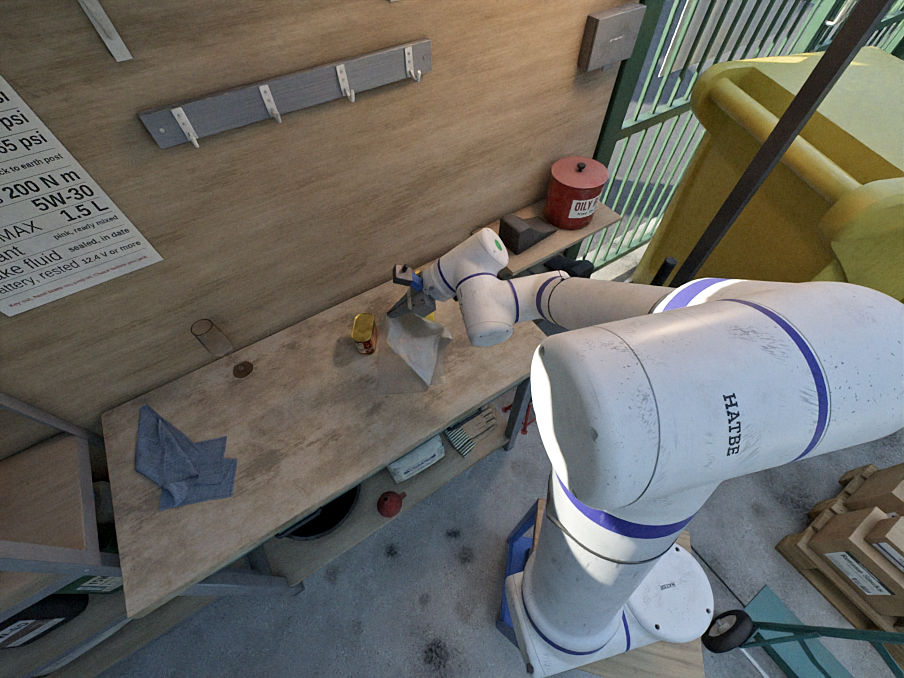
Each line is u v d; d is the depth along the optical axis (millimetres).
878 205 914
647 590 644
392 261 1265
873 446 1866
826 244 1069
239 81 713
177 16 611
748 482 1781
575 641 554
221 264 945
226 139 766
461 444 1721
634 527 305
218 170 797
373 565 1618
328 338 1183
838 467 1812
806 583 1555
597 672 801
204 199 821
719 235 1152
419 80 838
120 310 888
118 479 951
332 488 930
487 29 899
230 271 971
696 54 1568
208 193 817
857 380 240
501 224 1276
